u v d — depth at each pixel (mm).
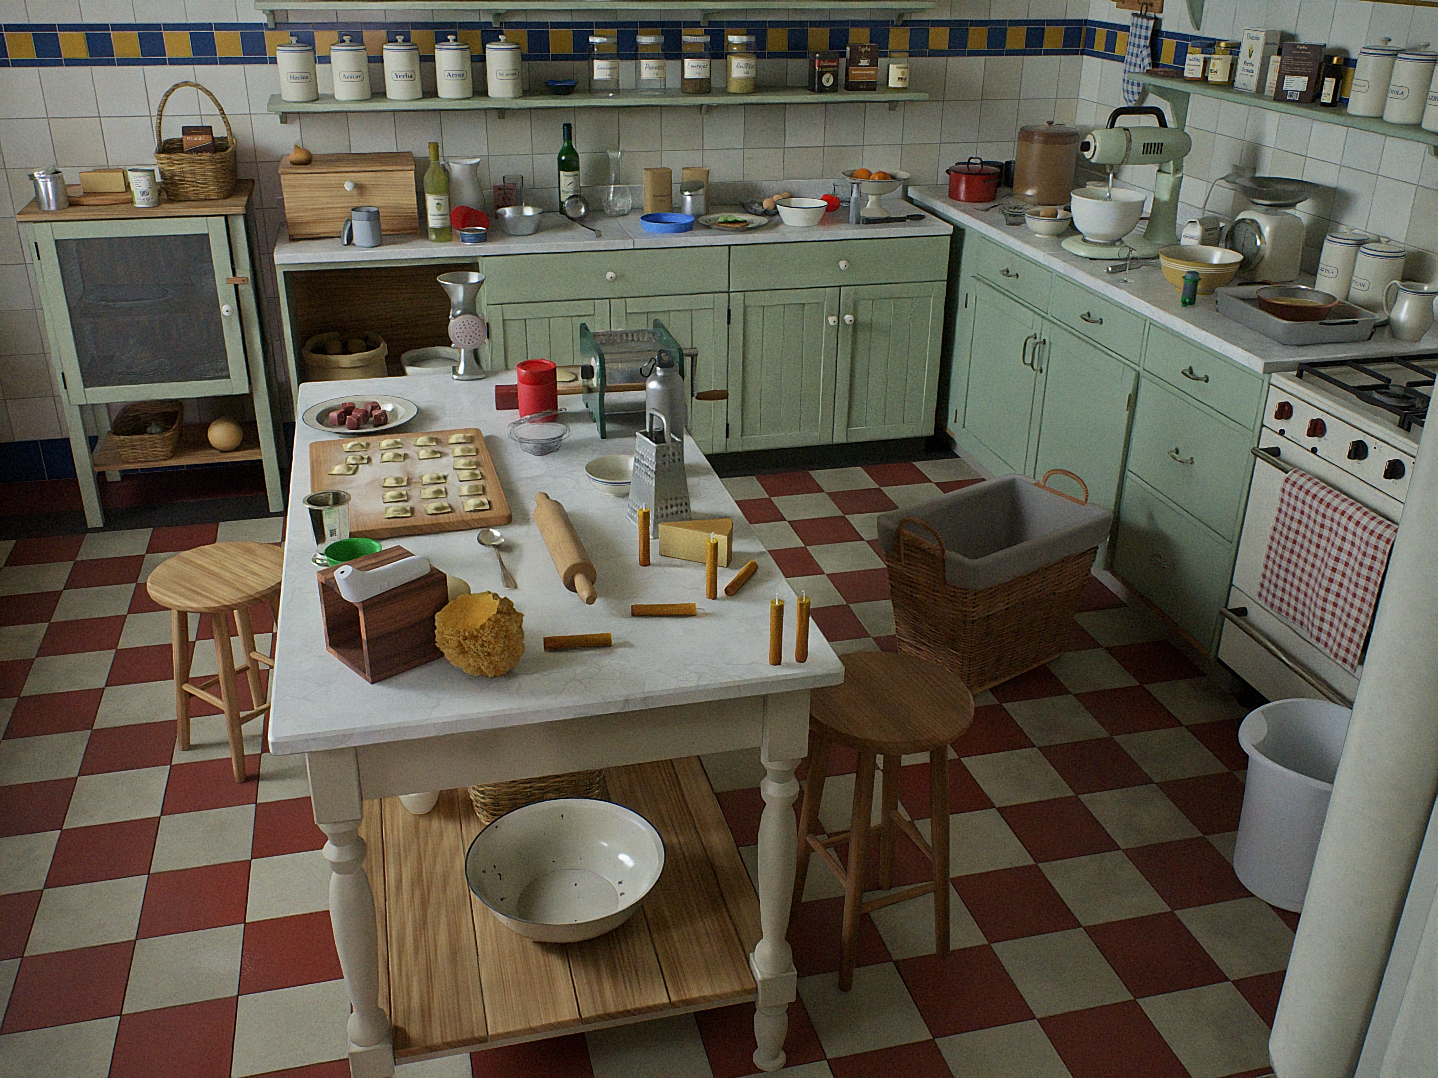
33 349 4417
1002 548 3697
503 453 2666
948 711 2323
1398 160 3459
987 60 4824
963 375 4630
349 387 3021
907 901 2696
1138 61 4473
